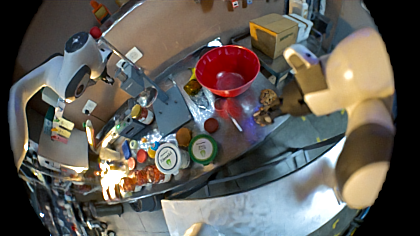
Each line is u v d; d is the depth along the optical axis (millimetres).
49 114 249
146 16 424
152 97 433
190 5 473
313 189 236
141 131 661
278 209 268
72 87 139
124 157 612
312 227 133
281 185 311
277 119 430
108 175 624
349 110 64
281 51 550
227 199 361
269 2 555
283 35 440
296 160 921
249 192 347
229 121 504
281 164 979
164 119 617
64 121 322
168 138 573
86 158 609
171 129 575
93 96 583
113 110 783
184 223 354
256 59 420
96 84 543
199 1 442
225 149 460
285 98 173
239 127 467
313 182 251
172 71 773
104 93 630
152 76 762
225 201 360
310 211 191
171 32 575
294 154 813
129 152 618
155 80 761
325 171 240
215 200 373
